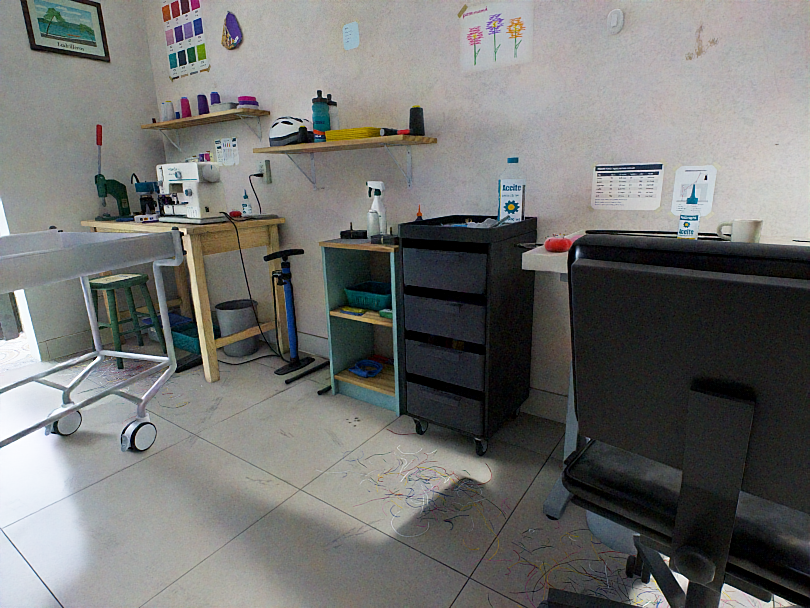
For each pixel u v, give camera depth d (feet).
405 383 5.502
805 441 1.717
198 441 5.738
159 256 5.338
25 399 7.015
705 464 1.967
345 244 6.004
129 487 4.903
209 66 8.393
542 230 5.551
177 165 7.205
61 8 8.086
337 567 3.817
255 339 8.611
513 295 5.084
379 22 6.188
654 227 4.857
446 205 6.229
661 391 2.010
